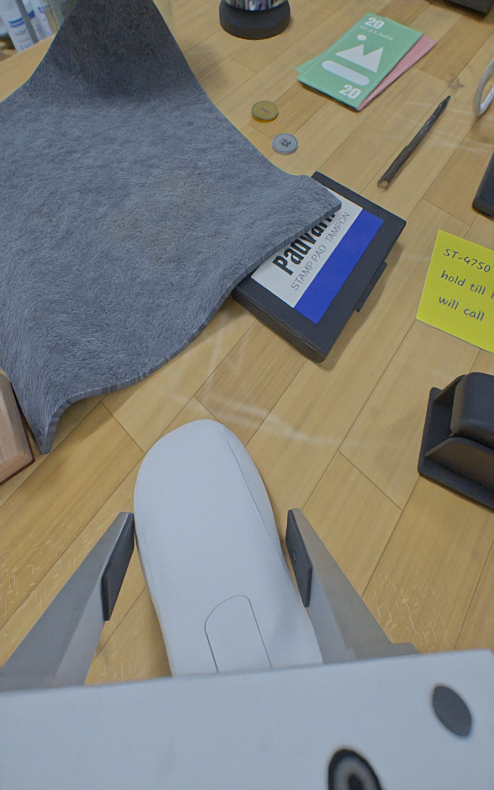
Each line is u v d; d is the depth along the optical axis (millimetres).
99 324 187
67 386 154
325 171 250
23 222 221
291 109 282
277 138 263
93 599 92
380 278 208
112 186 237
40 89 273
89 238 216
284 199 208
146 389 178
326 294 183
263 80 300
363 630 86
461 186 243
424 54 319
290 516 134
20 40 1848
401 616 137
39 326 171
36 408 161
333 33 336
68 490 157
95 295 197
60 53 257
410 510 153
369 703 50
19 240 213
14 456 148
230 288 182
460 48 323
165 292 198
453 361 184
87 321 186
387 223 205
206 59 315
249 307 192
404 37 323
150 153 252
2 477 152
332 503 154
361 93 284
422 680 54
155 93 277
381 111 281
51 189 235
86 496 156
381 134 268
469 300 200
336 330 173
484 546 147
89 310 191
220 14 334
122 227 220
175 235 217
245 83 298
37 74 268
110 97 276
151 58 265
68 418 171
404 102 286
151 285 201
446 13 353
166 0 366
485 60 314
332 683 53
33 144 256
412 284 206
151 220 223
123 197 232
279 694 51
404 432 168
